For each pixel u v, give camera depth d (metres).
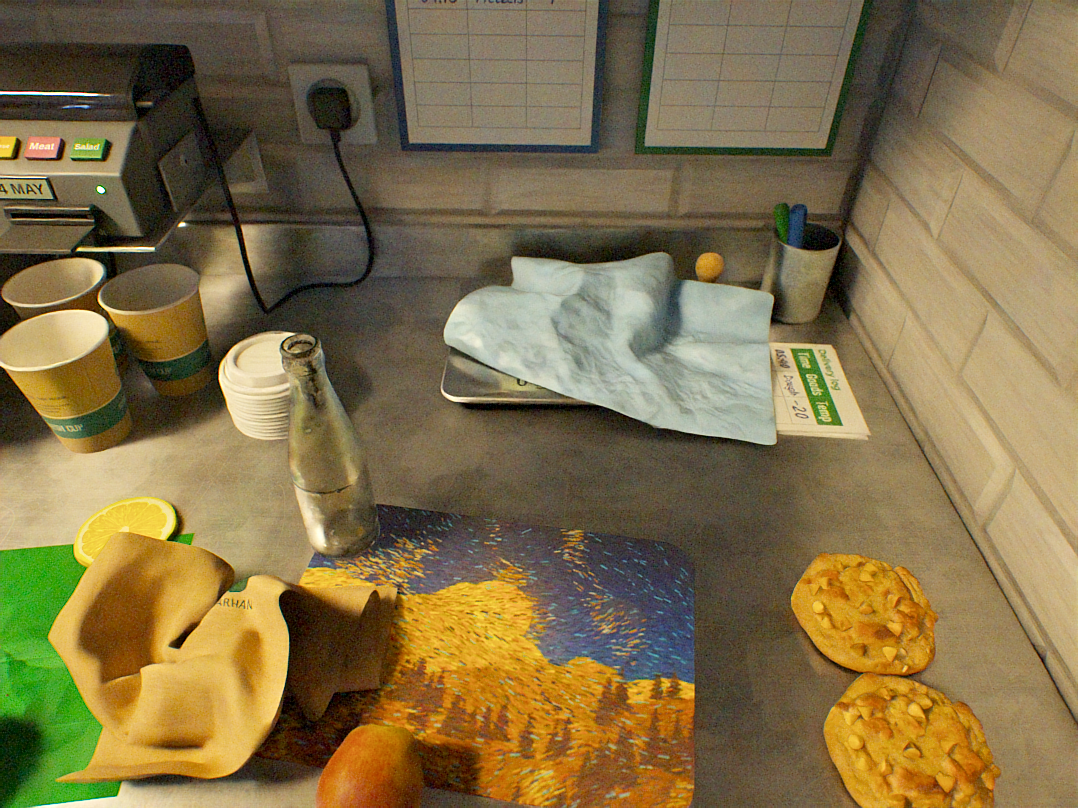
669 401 0.717
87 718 0.491
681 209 0.890
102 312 0.722
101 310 0.720
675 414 0.709
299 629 0.505
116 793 0.455
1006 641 0.543
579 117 0.796
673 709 0.498
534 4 0.726
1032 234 0.561
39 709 0.495
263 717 0.437
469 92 0.780
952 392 0.663
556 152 0.821
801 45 0.749
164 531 0.604
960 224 0.652
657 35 0.743
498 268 0.922
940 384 0.681
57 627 0.478
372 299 0.892
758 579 0.583
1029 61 0.562
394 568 0.585
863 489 0.660
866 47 0.770
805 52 0.753
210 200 0.883
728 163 0.854
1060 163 0.531
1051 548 0.532
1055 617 0.527
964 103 0.648
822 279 0.827
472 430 0.714
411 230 0.889
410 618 0.550
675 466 0.679
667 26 0.738
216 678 0.447
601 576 0.581
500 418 0.728
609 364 0.756
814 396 0.754
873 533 0.621
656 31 0.741
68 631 0.471
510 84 0.774
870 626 0.531
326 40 0.768
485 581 0.576
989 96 0.612
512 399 0.717
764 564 0.595
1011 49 0.590
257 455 0.684
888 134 0.788
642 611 0.557
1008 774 0.470
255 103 0.810
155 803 0.451
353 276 0.933
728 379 0.769
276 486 0.654
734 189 0.871
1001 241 0.594
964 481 0.641
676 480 0.666
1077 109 0.512
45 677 0.513
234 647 0.463
